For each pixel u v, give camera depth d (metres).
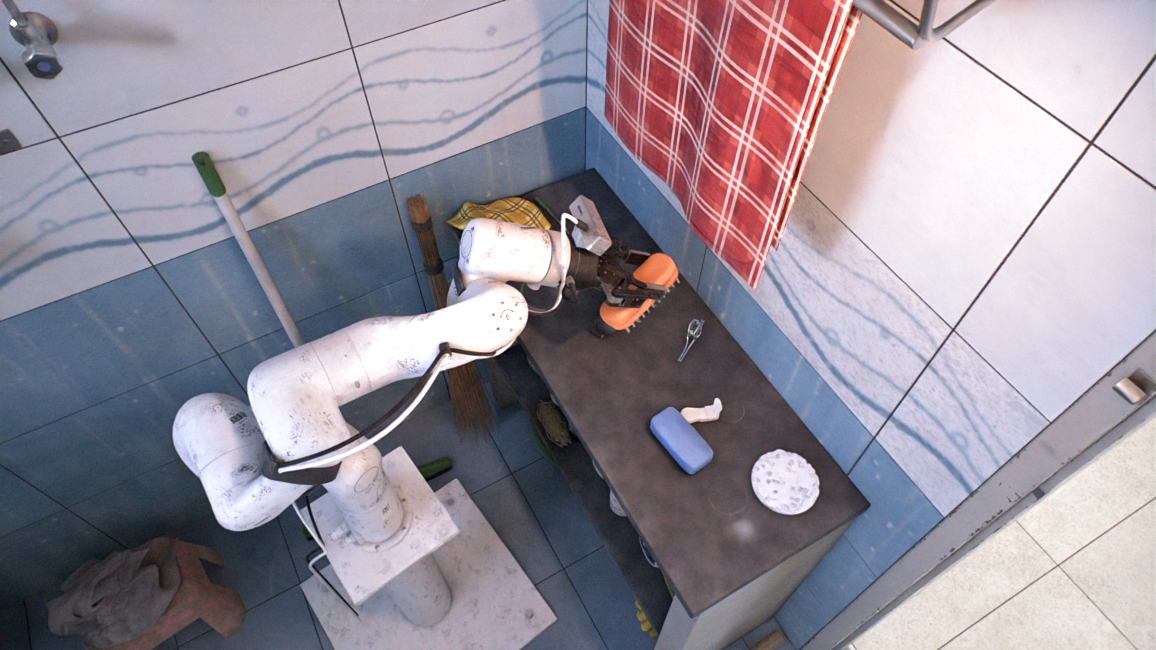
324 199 1.458
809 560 1.424
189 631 1.869
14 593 1.869
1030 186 0.762
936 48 0.793
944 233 0.885
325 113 1.322
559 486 2.084
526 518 2.032
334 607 1.889
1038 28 0.690
